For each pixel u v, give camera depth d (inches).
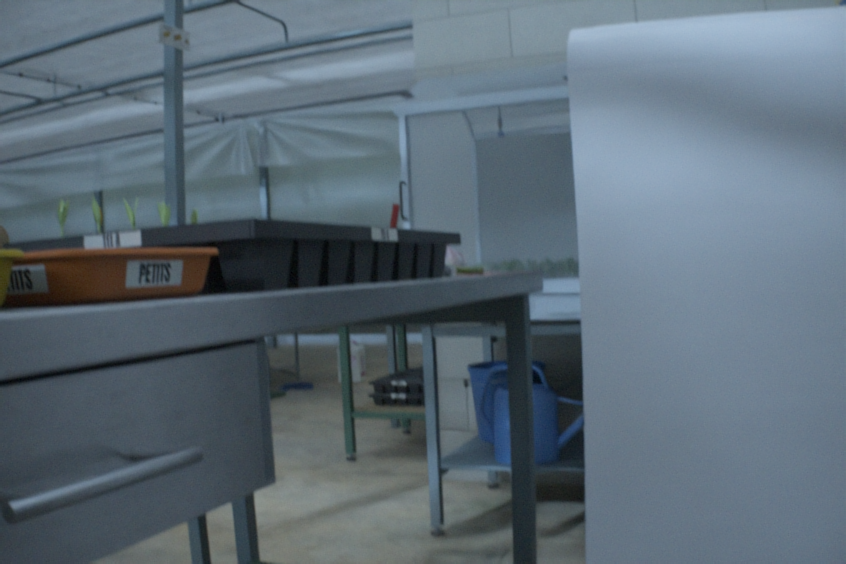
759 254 29.38
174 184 63.97
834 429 28.46
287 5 229.83
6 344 16.39
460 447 118.11
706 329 30.27
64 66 269.36
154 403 22.10
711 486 30.35
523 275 54.36
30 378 18.37
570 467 102.20
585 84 31.64
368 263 36.10
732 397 29.96
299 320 28.03
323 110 387.61
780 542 29.32
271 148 400.83
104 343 19.30
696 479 30.57
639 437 31.40
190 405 23.59
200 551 64.67
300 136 395.02
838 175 28.07
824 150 28.23
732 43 29.46
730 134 29.59
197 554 64.80
